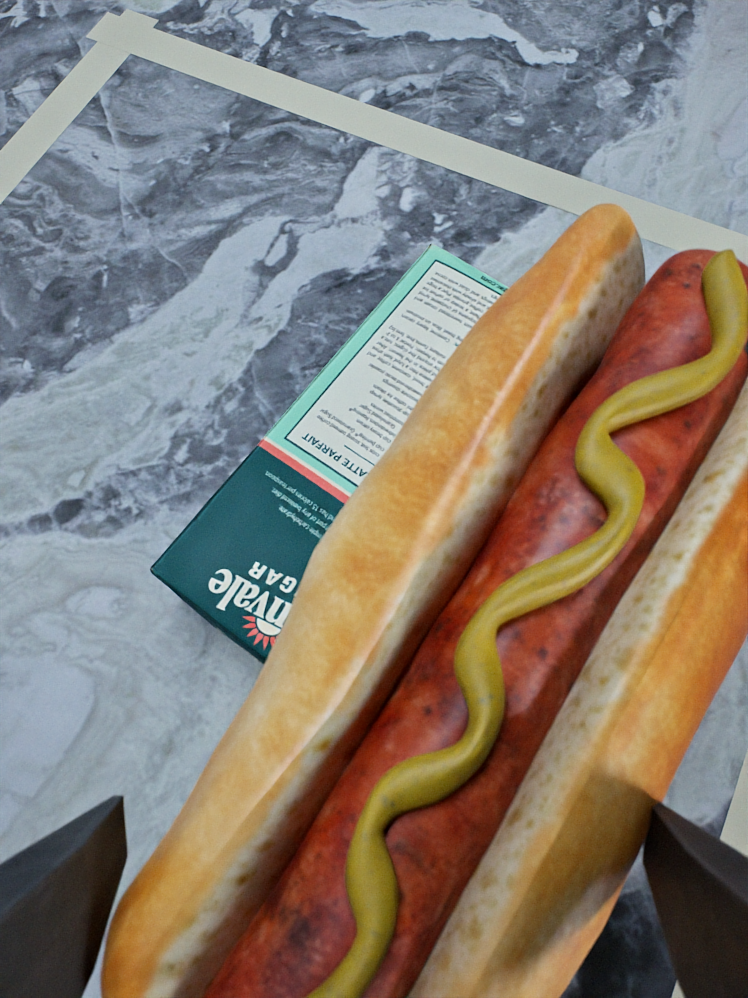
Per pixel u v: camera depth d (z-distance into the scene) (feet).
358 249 1.288
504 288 1.067
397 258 1.278
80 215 1.336
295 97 1.418
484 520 0.404
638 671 0.362
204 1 1.521
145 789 0.986
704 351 0.408
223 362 1.216
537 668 0.369
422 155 1.356
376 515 0.404
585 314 0.428
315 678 0.367
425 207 1.315
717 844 0.339
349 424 1.007
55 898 0.317
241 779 0.353
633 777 0.359
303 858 0.356
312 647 0.381
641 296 0.443
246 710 0.396
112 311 1.260
